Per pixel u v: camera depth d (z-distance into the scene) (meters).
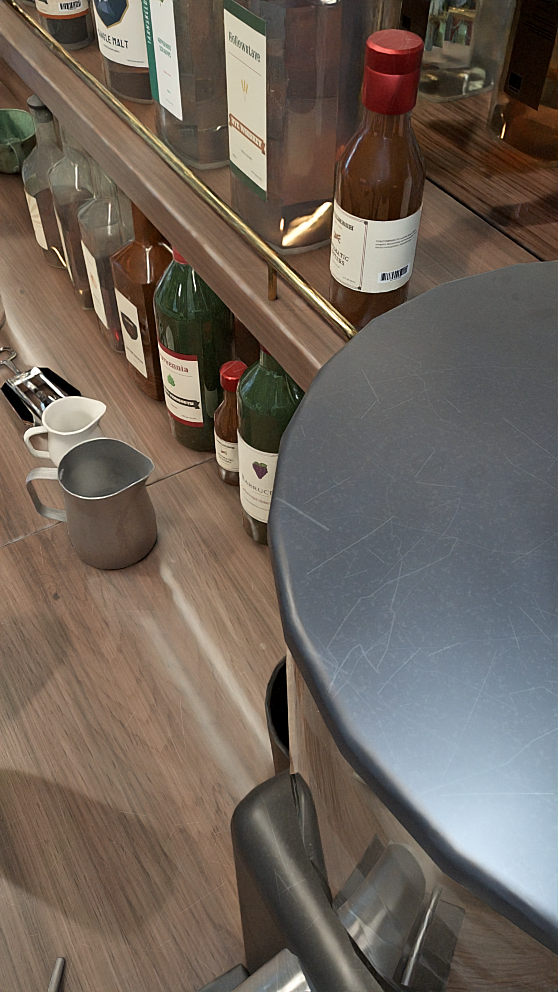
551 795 0.128
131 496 0.784
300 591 0.154
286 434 0.182
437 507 0.165
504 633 0.146
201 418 0.912
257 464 0.768
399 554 0.158
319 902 0.337
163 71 0.574
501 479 0.168
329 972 0.324
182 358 0.847
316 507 0.167
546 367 0.192
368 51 0.385
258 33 0.441
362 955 0.316
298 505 0.168
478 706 0.138
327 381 0.193
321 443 0.179
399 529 0.162
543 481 0.167
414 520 0.163
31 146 1.341
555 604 0.149
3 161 1.335
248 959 0.542
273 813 0.360
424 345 0.200
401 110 0.398
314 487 0.170
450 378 0.191
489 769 0.131
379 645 0.146
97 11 0.641
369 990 0.317
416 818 0.128
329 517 0.165
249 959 0.535
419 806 0.128
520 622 0.147
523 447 0.174
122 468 0.845
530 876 0.121
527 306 0.211
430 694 0.139
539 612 0.148
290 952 0.342
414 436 0.178
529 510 0.163
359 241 0.443
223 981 0.584
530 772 0.130
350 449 0.177
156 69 0.582
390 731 0.136
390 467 0.173
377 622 0.149
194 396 0.886
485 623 0.147
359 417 0.184
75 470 0.822
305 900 0.339
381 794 0.135
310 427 0.182
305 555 0.159
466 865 0.123
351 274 0.461
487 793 0.129
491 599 0.150
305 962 0.333
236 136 0.510
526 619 0.147
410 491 0.168
